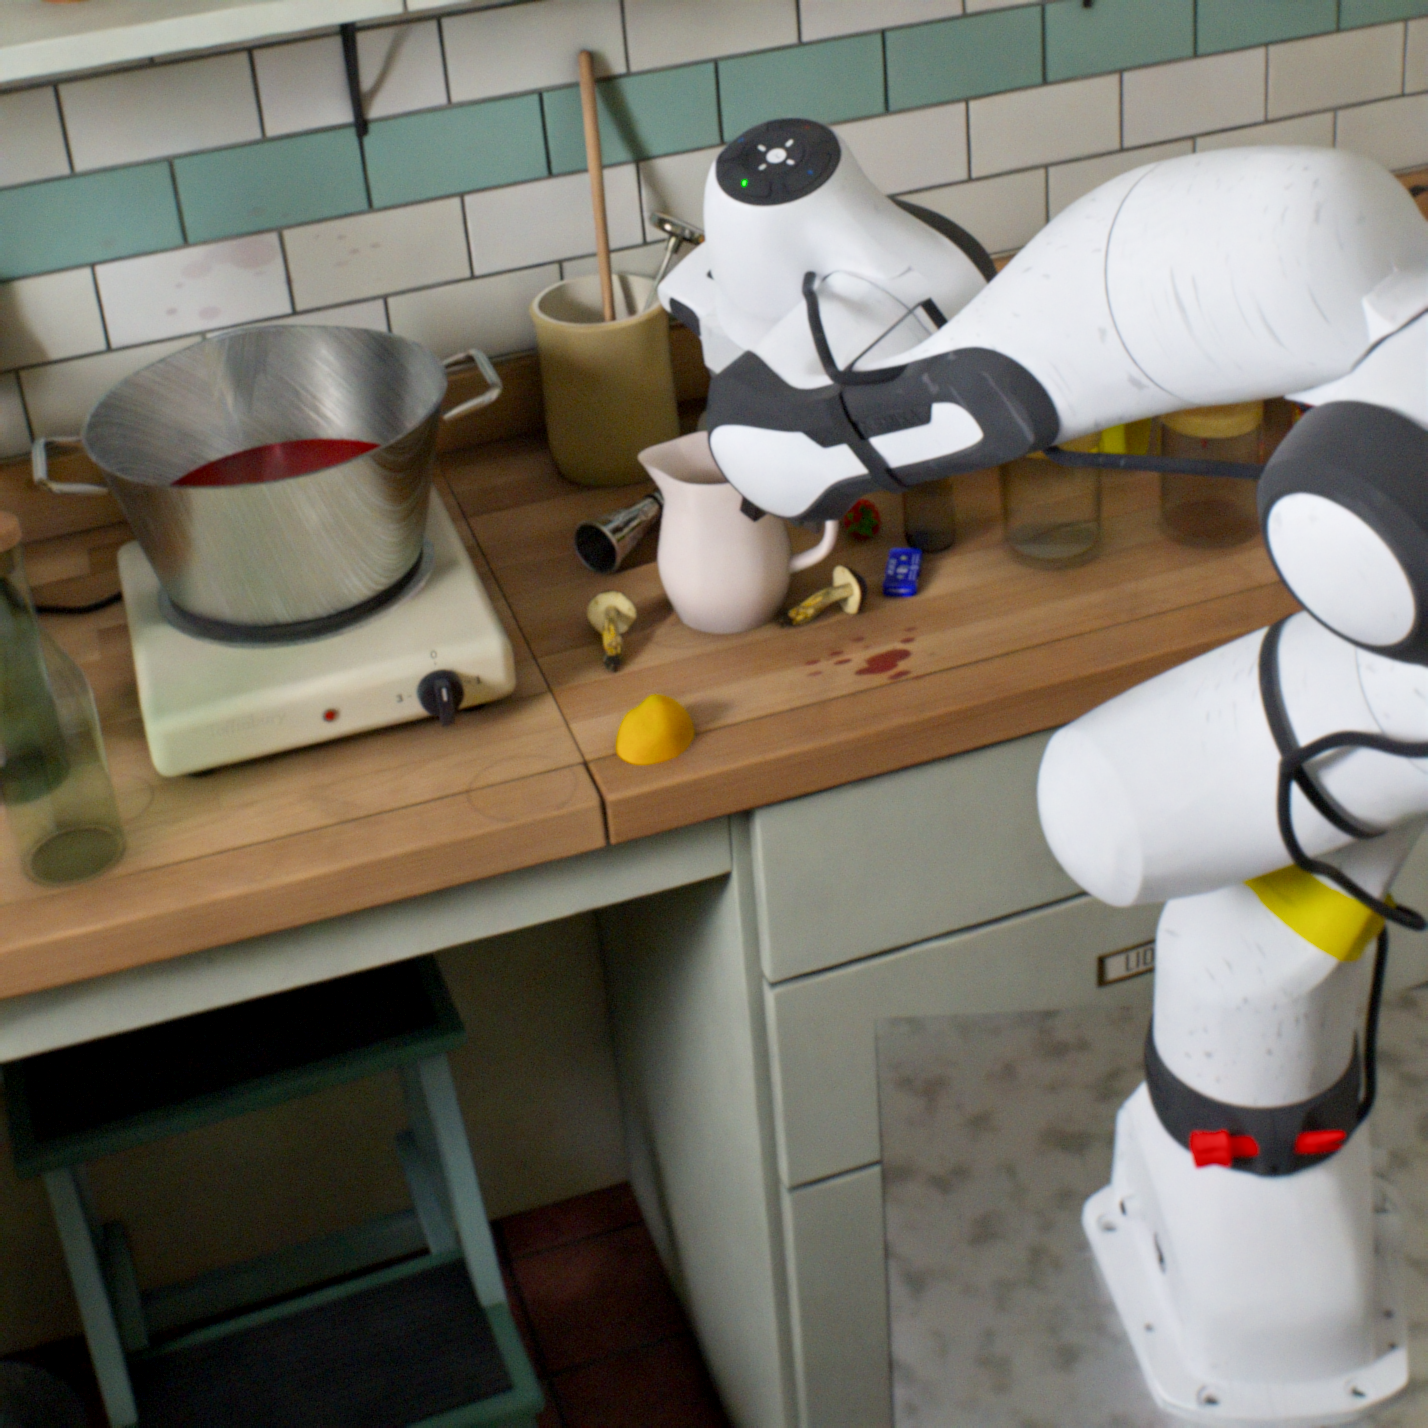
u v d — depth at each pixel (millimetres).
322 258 1774
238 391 1630
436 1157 2033
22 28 1484
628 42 1783
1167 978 1156
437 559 1567
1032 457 1560
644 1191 2174
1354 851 1094
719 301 1250
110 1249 1929
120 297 1735
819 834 1466
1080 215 952
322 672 1441
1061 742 1081
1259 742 998
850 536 1668
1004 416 969
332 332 1619
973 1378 1164
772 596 1547
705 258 1313
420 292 1811
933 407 998
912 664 1498
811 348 1117
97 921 1316
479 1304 1813
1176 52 1941
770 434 1099
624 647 1552
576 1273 2155
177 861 1366
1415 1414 1109
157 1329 1998
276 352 1632
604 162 1816
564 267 1841
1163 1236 1172
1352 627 802
